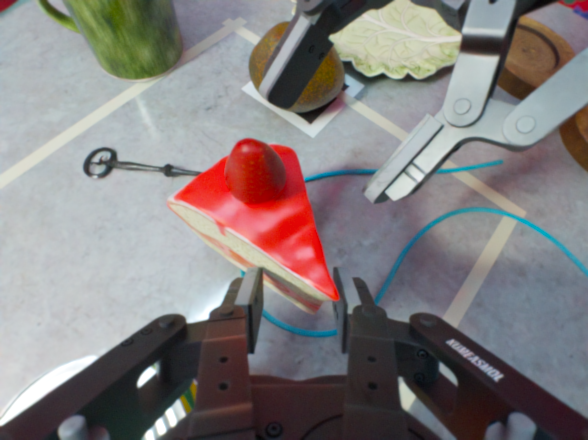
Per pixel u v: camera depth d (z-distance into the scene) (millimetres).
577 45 397
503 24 89
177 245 247
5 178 257
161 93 306
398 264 251
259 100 312
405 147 113
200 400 67
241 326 101
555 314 250
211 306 231
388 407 65
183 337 101
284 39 139
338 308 132
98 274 233
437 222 270
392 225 270
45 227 244
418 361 101
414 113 323
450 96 103
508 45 112
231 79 321
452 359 87
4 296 221
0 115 281
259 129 298
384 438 55
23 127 278
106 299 227
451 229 273
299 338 227
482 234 274
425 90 338
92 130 283
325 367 221
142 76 303
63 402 71
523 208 288
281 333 228
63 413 68
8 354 207
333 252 256
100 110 292
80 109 291
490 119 101
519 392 74
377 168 292
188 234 251
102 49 276
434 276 255
